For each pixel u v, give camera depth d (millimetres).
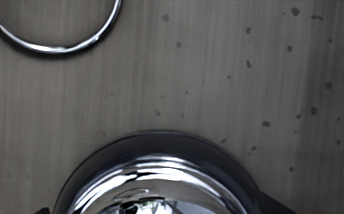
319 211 227
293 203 227
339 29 216
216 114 222
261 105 221
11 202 230
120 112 223
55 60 220
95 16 217
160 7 216
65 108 223
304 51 217
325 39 216
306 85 219
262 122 222
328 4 214
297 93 220
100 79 221
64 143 225
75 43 218
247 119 222
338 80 219
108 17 214
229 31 217
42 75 221
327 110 221
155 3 216
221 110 222
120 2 213
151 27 217
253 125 222
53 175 227
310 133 222
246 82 220
